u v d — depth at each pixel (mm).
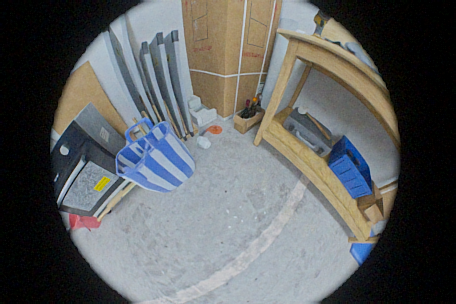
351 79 103
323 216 461
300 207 525
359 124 339
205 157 723
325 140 441
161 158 354
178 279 261
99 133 260
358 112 308
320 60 152
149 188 406
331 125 591
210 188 604
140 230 400
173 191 577
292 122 536
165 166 397
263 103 901
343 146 372
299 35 121
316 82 496
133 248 313
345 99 363
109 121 477
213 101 828
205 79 698
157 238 398
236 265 348
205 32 339
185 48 571
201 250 395
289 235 430
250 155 745
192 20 282
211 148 768
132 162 400
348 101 348
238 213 525
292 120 529
